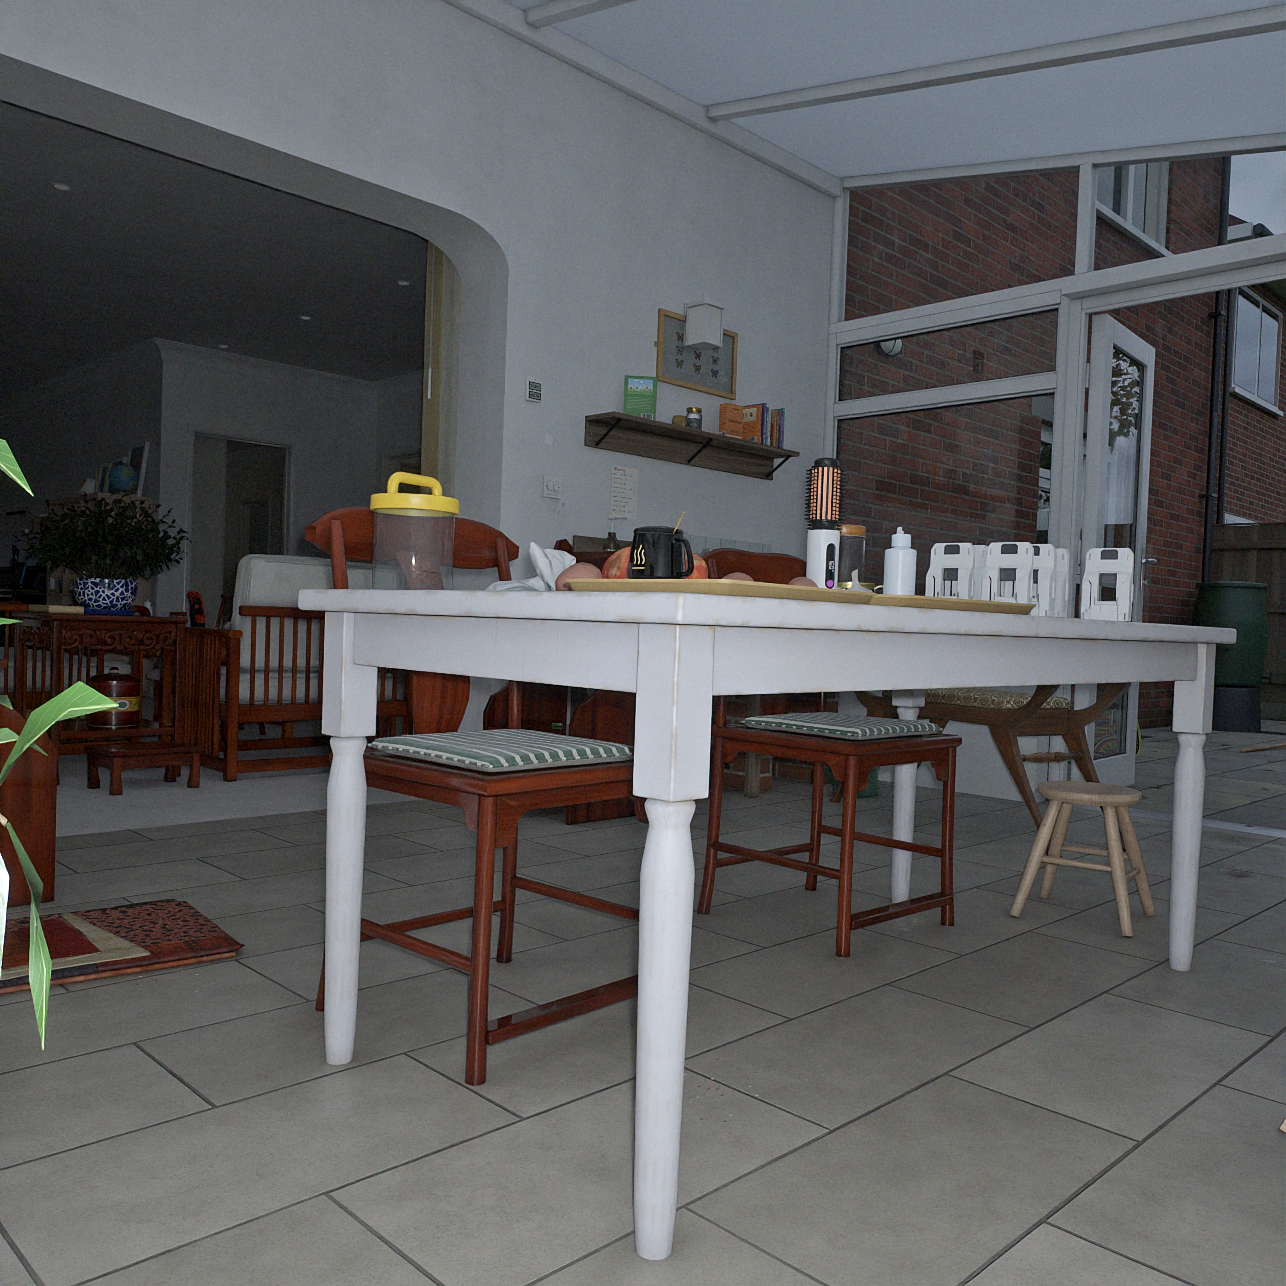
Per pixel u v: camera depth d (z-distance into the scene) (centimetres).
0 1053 166.9
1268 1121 159.3
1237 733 845.6
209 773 454.0
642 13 391.4
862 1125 153.2
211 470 954.5
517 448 415.1
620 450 449.7
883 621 136.6
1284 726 936.5
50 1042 171.7
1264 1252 124.9
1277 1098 167.5
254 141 338.4
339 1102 154.4
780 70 422.6
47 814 250.3
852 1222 128.0
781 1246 122.5
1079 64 376.1
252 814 367.4
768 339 515.9
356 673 165.0
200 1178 132.6
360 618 162.8
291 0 344.7
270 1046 173.3
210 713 448.0
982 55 381.2
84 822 343.9
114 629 423.1
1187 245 876.3
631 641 122.0
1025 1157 145.6
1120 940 252.2
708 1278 116.1
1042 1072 174.2
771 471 513.6
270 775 454.7
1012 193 673.2
